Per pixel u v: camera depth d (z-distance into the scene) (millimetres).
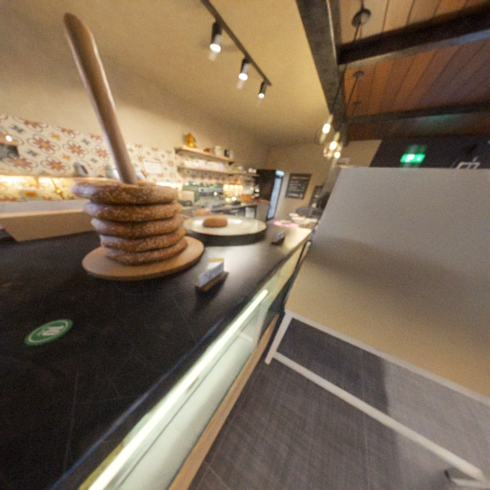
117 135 196
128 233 213
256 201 3786
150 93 1782
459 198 279
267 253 360
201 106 2241
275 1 897
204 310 190
